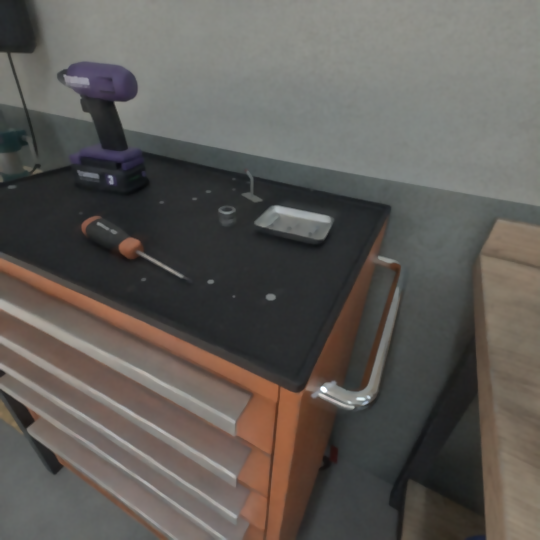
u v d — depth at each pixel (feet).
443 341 2.444
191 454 1.256
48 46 2.847
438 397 2.716
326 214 1.974
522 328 1.447
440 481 3.188
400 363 2.728
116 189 2.062
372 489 3.518
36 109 3.313
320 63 1.941
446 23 1.616
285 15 1.910
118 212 1.854
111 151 1.998
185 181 2.336
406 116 1.868
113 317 1.249
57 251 1.486
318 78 1.983
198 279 1.357
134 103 2.714
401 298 1.674
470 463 2.901
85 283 1.250
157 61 2.432
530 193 1.783
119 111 2.829
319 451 2.477
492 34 1.562
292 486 1.395
